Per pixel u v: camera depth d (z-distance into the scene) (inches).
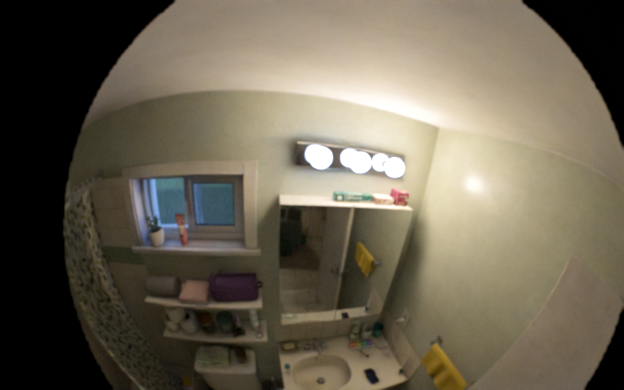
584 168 12.56
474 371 27.04
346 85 20.80
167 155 24.16
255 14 5.73
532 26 2.20
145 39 3.06
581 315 9.41
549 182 18.19
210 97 23.18
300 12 6.10
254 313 39.11
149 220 27.27
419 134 37.14
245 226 33.82
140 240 26.78
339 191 35.59
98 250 18.44
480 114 18.18
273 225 36.04
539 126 12.40
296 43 10.02
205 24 5.27
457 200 34.85
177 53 7.59
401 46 8.94
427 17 5.26
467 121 23.97
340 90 23.76
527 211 21.90
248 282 34.16
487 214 28.73
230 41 8.43
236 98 24.86
